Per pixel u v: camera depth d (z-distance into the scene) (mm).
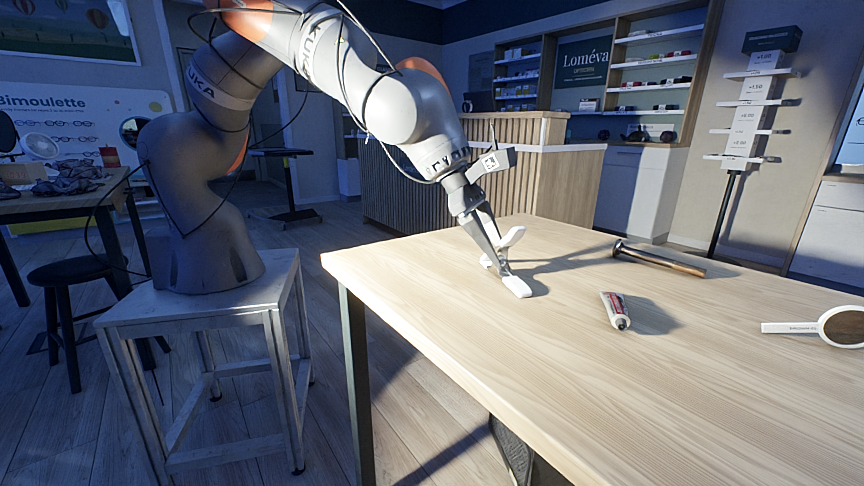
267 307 856
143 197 3513
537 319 489
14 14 2787
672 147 2786
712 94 2831
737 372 388
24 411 1261
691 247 3134
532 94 3862
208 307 835
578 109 3729
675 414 330
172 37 5118
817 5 2312
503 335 450
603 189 3256
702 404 342
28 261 2596
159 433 917
